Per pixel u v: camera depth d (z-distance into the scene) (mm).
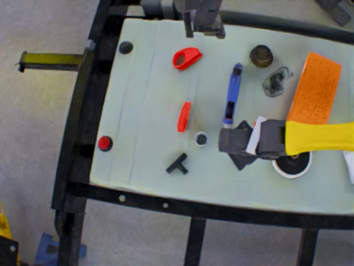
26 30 1923
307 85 984
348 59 1057
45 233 1594
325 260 1413
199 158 1033
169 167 1017
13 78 1845
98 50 1159
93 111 1194
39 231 1603
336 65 989
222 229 1516
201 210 1066
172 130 1064
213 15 843
